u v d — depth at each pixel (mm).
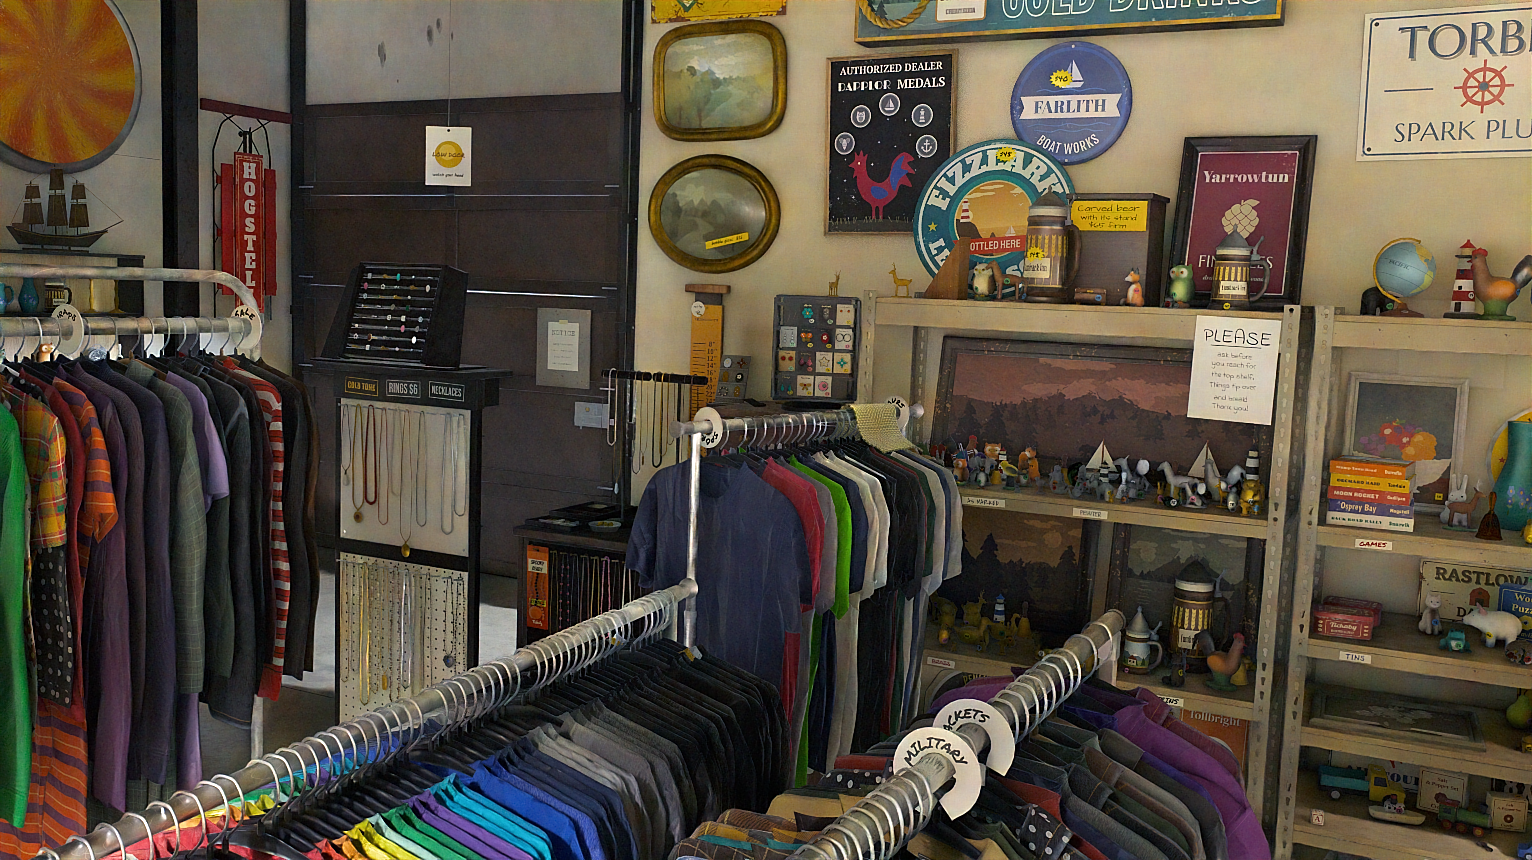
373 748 1749
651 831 1758
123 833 1239
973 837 1340
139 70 7412
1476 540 3177
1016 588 4113
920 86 4186
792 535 2754
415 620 3386
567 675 1989
